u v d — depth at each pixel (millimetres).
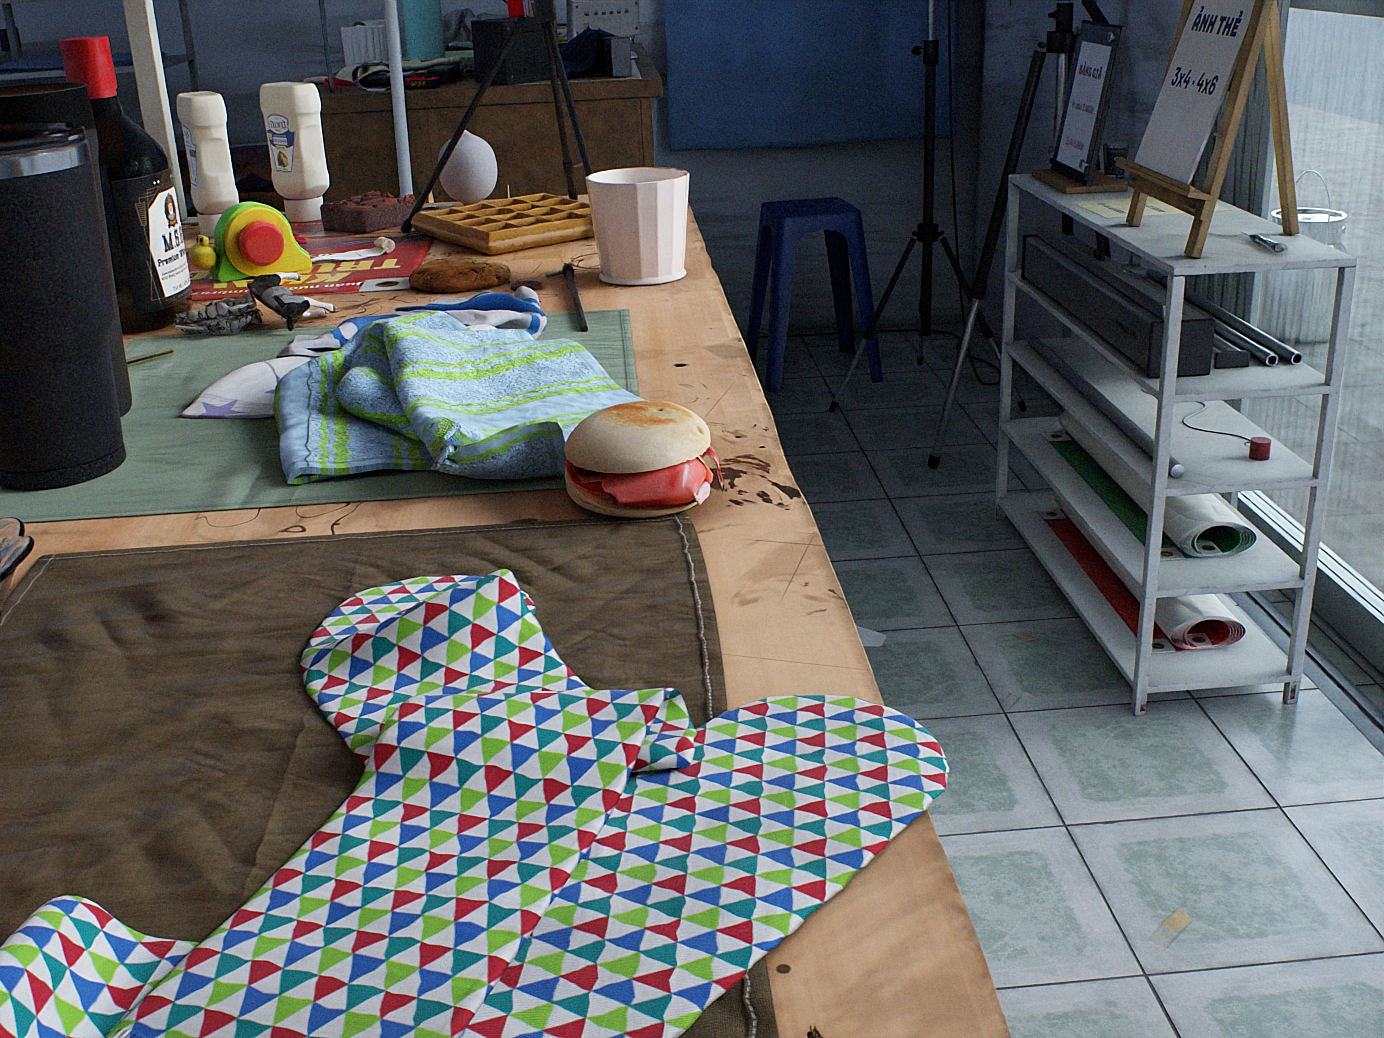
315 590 658
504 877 443
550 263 1303
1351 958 1630
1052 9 3345
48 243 747
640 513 717
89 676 587
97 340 789
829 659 579
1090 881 1786
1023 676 2279
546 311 1136
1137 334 2062
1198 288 2607
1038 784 1993
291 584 665
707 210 4107
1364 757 2018
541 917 426
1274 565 2135
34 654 607
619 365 982
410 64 2538
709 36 3847
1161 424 1972
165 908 441
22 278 744
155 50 1510
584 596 640
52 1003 381
